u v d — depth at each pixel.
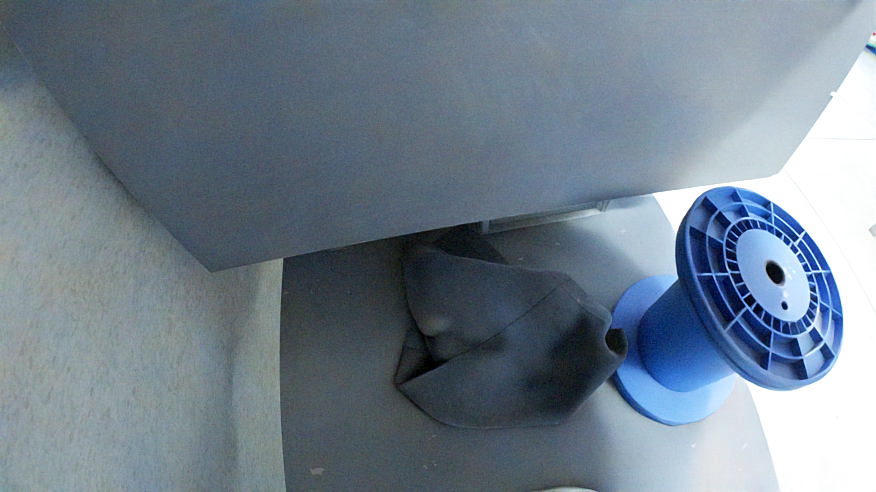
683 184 0.310
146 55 0.125
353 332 0.428
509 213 0.305
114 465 0.160
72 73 0.112
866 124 1.035
